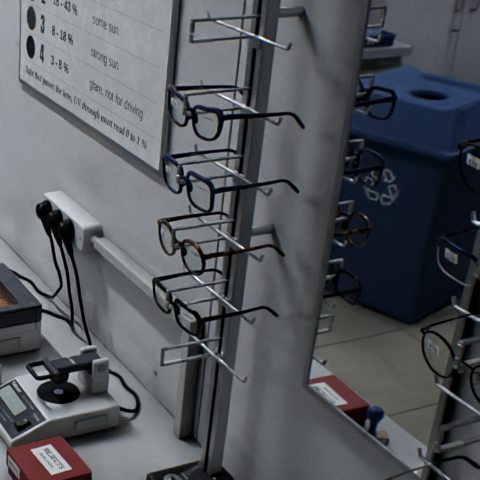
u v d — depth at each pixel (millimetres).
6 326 1952
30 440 1710
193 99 1594
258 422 1564
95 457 1702
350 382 1325
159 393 1849
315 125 1332
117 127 1823
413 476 1238
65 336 2063
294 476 1497
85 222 1965
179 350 1757
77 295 2119
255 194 1398
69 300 2022
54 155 2118
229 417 1639
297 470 1488
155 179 1743
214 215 1589
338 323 1329
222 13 1486
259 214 1478
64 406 1748
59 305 2182
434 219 1145
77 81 1945
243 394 1591
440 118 1114
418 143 1150
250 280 1525
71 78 1967
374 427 1294
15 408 1761
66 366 1754
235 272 1441
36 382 1814
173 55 1618
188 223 1665
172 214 1708
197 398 1725
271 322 1491
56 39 2003
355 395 1319
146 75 1700
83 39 1894
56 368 1749
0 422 1744
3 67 2304
